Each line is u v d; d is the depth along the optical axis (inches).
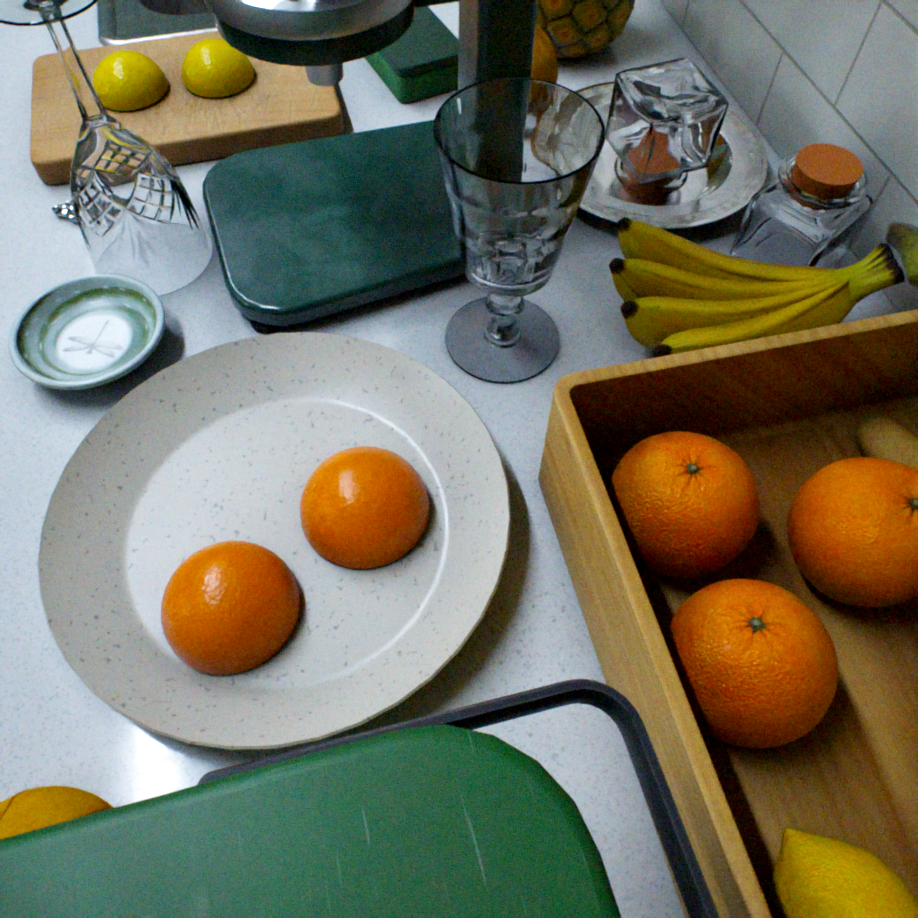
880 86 20.24
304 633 16.19
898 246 18.87
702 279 19.68
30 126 25.53
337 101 24.94
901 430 17.78
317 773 7.44
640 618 12.90
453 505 17.71
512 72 19.47
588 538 14.87
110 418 17.94
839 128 22.01
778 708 12.99
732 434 18.66
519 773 7.45
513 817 7.25
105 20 28.66
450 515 17.67
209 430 18.90
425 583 16.81
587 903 6.88
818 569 15.33
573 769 14.98
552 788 7.40
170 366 18.65
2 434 19.04
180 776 14.87
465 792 7.36
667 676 12.38
